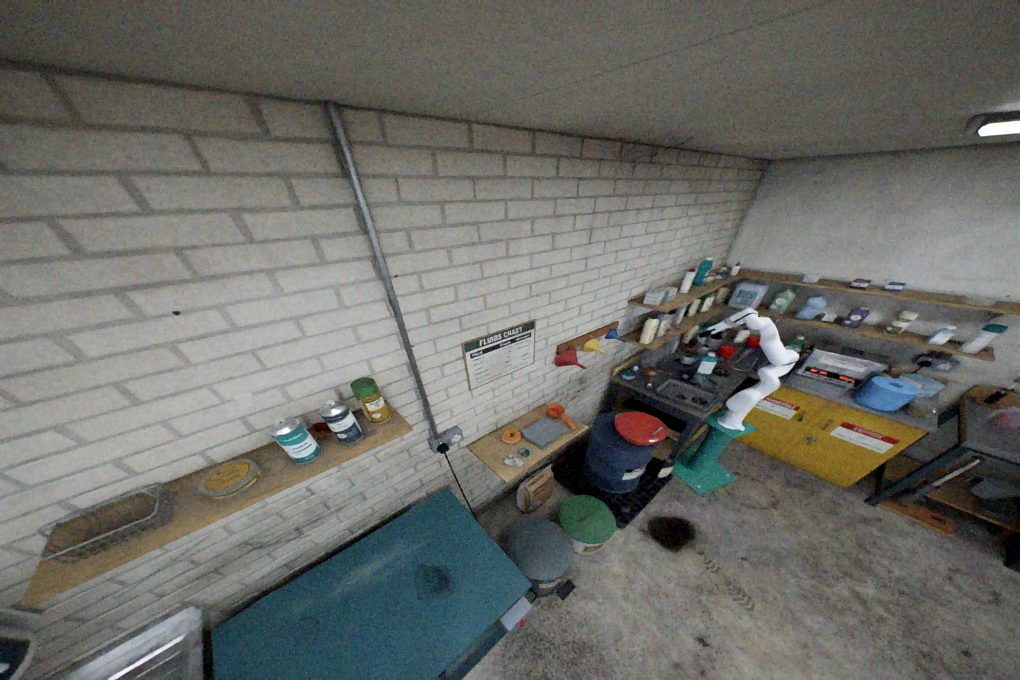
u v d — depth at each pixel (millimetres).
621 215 1349
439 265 920
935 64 478
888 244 1840
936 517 1897
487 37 360
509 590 995
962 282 1712
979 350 1666
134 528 614
